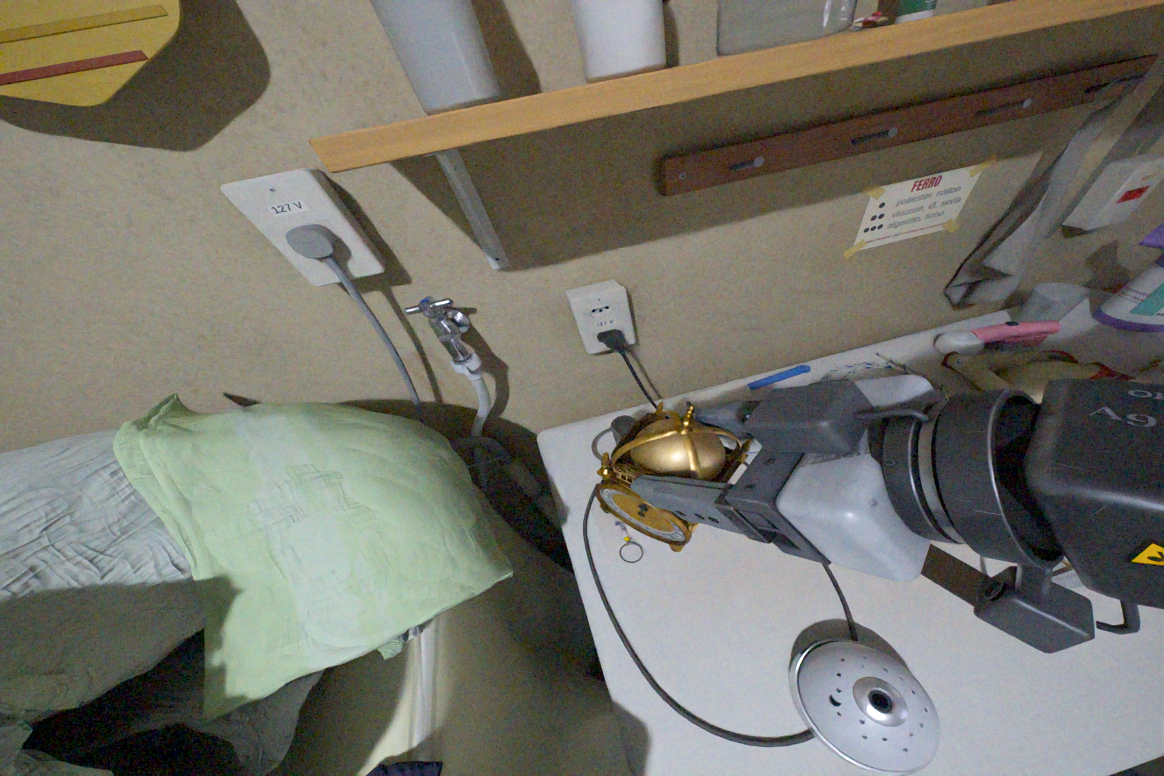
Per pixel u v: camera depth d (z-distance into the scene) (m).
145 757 0.278
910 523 0.127
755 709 0.369
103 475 0.314
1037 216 0.544
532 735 0.424
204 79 0.305
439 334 0.471
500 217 0.437
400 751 0.291
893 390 0.159
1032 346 0.695
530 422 0.731
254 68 0.307
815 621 0.418
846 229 0.568
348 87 0.328
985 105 0.458
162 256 0.386
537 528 1.100
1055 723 0.332
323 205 0.355
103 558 0.286
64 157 0.318
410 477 0.368
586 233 0.476
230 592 0.292
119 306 0.411
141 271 0.392
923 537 0.132
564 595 0.836
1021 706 0.343
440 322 0.461
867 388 0.169
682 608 0.449
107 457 0.319
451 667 0.357
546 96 0.218
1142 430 0.096
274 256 0.411
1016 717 0.339
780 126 0.436
